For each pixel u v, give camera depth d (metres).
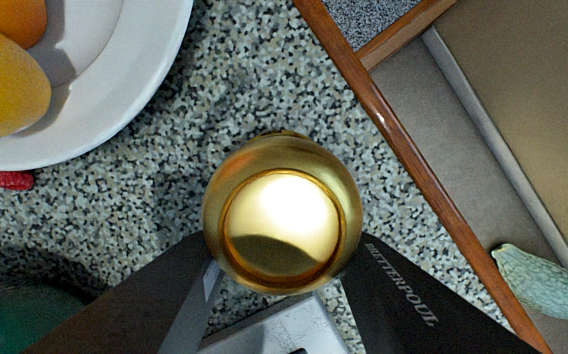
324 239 0.071
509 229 1.250
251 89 0.169
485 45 0.899
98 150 0.178
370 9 0.408
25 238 0.191
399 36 0.623
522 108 0.930
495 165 1.201
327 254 0.072
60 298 0.162
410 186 0.176
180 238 0.187
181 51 0.166
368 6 0.407
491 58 0.911
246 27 0.163
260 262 0.073
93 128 0.135
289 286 0.072
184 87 0.170
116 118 0.131
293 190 0.069
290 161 0.070
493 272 0.181
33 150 0.138
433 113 1.171
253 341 0.182
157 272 0.074
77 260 0.192
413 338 0.051
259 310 0.195
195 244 0.090
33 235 0.190
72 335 0.053
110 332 0.053
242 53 0.165
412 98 1.163
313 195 0.069
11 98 0.107
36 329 0.134
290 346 0.182
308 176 0.066
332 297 0.191
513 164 1.123
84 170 0.181
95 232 0.188
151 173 0.180
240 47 0.165
